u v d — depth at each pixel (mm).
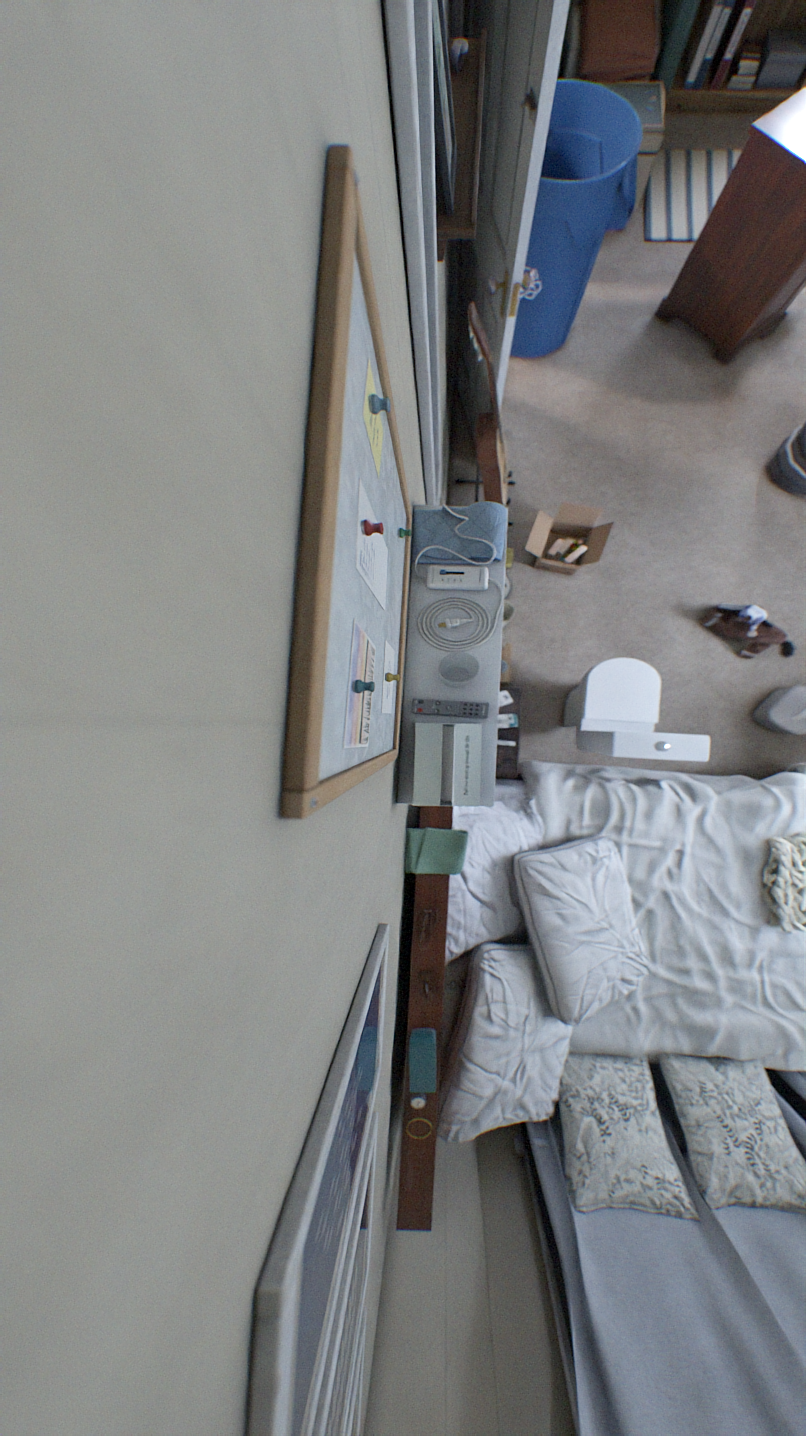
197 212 129
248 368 164
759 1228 1152
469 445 2315
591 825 1509
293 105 192
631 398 2326
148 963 125
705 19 2128
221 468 149
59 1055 97
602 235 1853
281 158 183
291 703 220
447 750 721
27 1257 91
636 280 2361
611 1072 1424
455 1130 1128
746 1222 1168
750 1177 1217
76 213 90
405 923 1185
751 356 2337
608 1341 899
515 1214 1173
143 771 119
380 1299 991
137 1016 122
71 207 89
